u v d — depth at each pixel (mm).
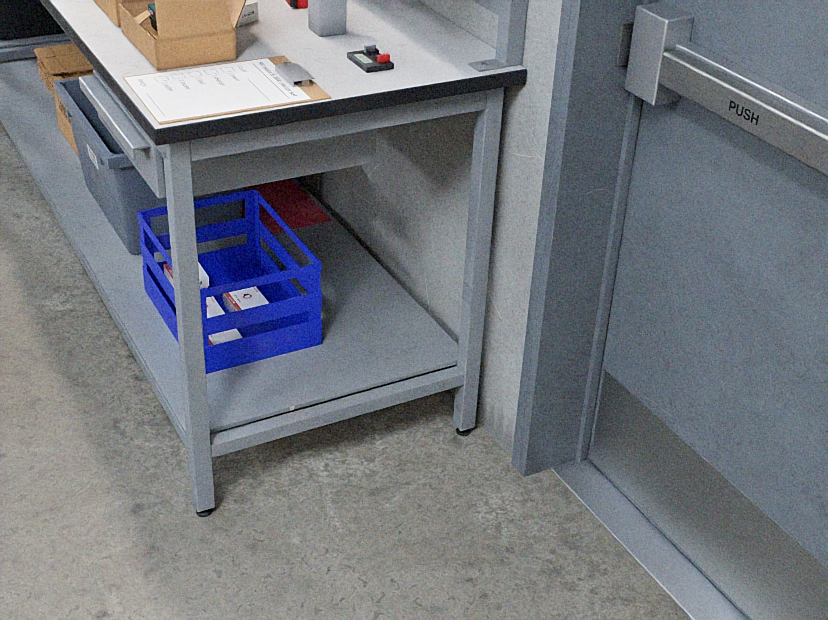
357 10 2524
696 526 2381
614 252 2396
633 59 2126
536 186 2342
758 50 1929
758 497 2188
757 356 2101
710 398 2249
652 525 2523
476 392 2704
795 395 2036
